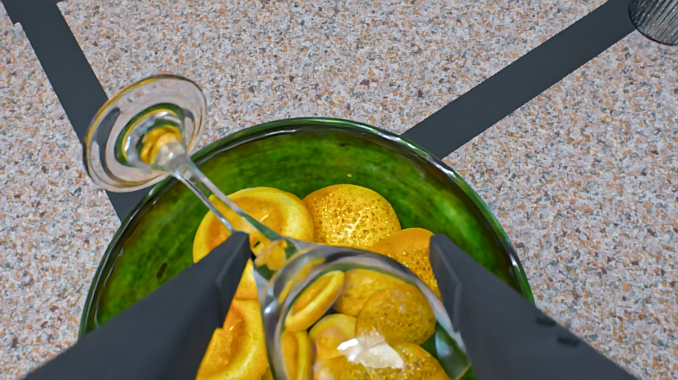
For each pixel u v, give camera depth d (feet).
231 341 0.962
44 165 1.398
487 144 1.375
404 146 1.052
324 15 1.553
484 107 1.416
